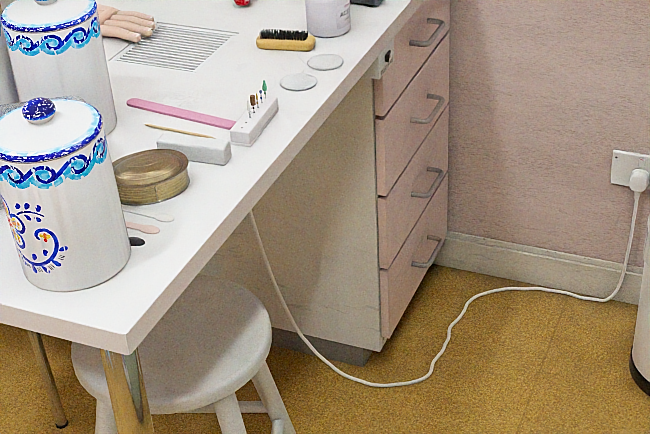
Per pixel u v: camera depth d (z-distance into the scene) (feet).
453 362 7.176
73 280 3.855
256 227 6.500
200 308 5.421
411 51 6.298
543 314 7.536
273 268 6.964
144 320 3.777
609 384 6.934
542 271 7.730
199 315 5.377
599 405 6.784
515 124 7.233
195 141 4.567
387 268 6.623
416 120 6.494
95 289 3.890
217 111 4.948
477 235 7.839
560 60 6.863
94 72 4.634
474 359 7.190
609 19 6.596
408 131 6.520
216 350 5.150
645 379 6.804
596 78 6.834
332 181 6.401
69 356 7.413
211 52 5.503
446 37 6.922
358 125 6.115
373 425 6.736
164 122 4.887
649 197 7.138
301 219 6.652
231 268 7.111
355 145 6.197
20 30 4.438
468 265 7.957
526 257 7.718
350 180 6.345
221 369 5.031
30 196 3.653
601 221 7.376
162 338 5.248
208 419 6.849
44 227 3.722
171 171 4.337
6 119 3.765
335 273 6.781
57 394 6.728
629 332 7.337
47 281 3.867
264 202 6.694
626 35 6.608
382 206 6.382
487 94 7.193
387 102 6.057
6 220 4.289
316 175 6.423
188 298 5.490
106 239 3.849
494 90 7.157
